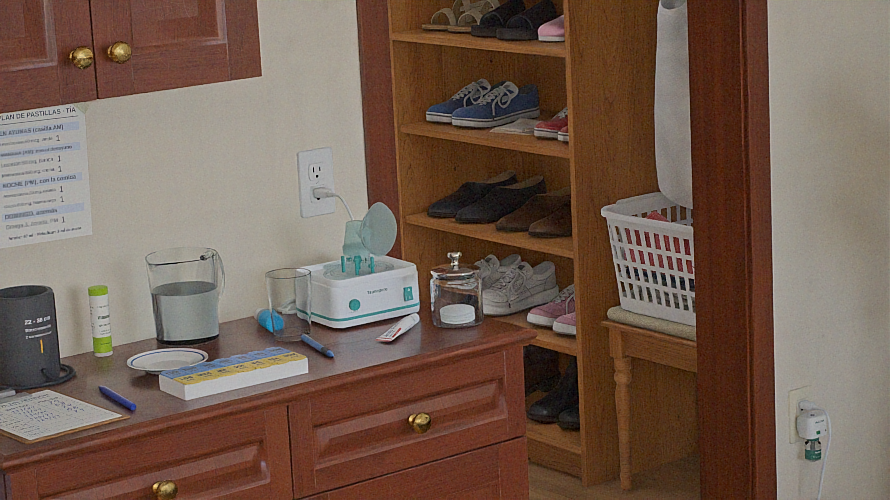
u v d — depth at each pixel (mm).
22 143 3336
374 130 3723
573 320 5256
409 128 5547
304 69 3635
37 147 3352
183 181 3521
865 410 4631
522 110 5533
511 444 3454
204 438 3098
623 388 5101
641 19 5095
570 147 5031
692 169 4422
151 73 3240
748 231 4331
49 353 3255
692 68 4372
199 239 3555
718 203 4378
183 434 3075
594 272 5114
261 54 3579
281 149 3629
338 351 3350
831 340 4534
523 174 5820
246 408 3114
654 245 4885
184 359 3320
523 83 5755
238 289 3615
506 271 5701
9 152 3324
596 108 5047
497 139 5273
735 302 4387
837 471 4603
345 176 3717
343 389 3227
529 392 5625
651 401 5287
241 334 3487
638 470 5293
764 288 4368
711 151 4368
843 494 4625
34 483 2940
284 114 3623
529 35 5199
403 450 3322
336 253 3727
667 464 5340
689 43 4367
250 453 3155
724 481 4504
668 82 4451
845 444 4607
